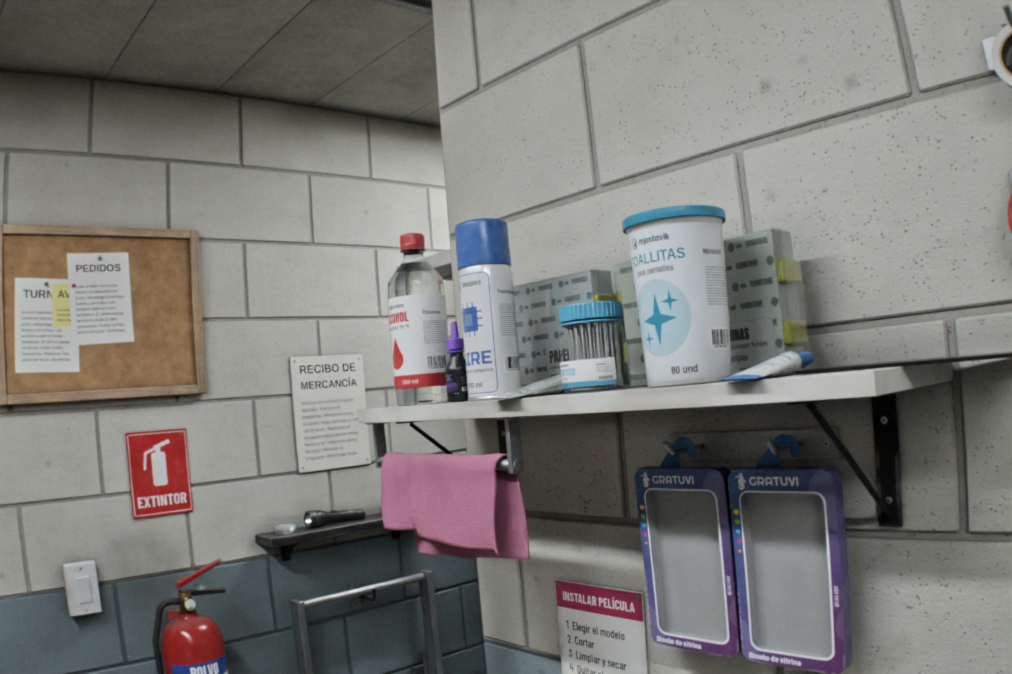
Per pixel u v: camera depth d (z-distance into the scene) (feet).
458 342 3.034
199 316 6.013
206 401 6.083
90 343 5.438
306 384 6.657
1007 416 1.956
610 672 3.112
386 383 7.214
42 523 5.121
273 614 6.272
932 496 2.132
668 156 2.825
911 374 1.829
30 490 5.088
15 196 5.158
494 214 3.569
